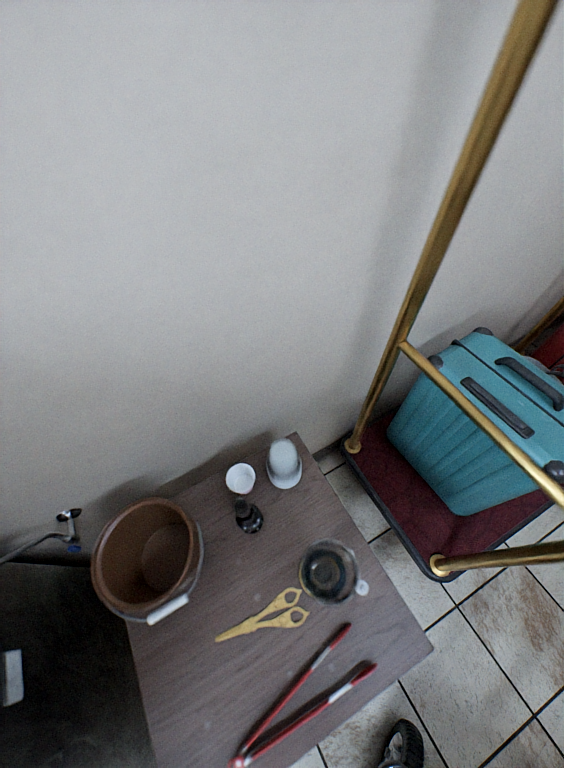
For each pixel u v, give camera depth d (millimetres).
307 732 524
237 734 527
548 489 530
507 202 700
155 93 289
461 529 1126
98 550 557
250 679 563
